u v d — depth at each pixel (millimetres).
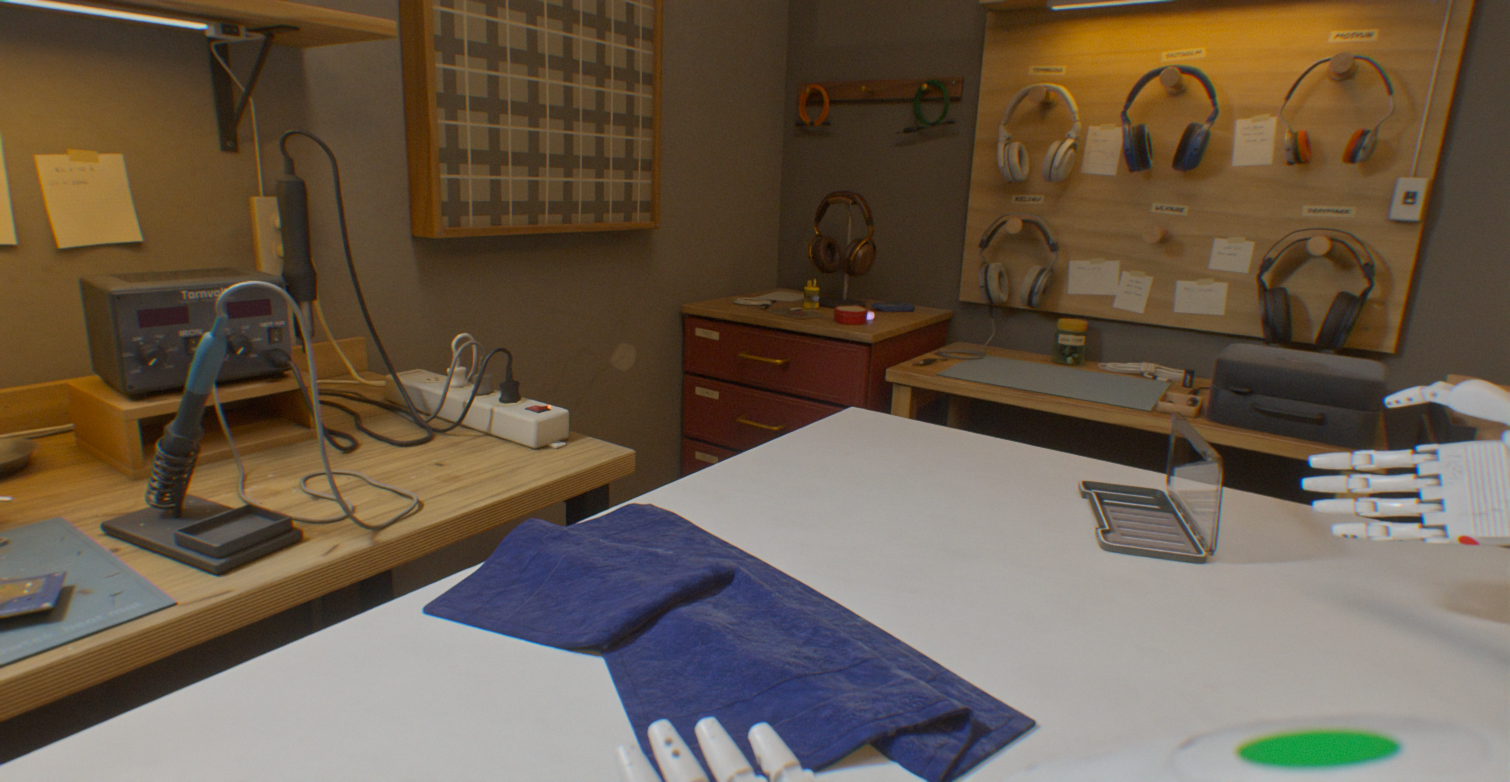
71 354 1044
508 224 1486
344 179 1289
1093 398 1530
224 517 736
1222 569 796
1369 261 1524
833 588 734
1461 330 1489
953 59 1940
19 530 737
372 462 939
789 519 877
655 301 1933
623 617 635
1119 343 1833
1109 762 192
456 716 548
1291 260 1594
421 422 1050
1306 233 1573
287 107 1204
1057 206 1830
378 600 1370
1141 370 1729
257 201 1175
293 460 937
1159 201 1710
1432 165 1449
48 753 502
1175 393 1520
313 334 1041
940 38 1950
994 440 1166
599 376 1823
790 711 550
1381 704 594
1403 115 1461
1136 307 1770
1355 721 180
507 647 628
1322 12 1502
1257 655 651
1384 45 1459
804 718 543
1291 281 1600
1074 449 1931
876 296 2165
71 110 1004
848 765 515
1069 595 736
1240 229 1634
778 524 863
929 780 498
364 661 604
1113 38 1708
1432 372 1523
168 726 529
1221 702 590
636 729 535
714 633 625
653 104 1733
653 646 625
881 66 2048
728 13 1975
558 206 1572
